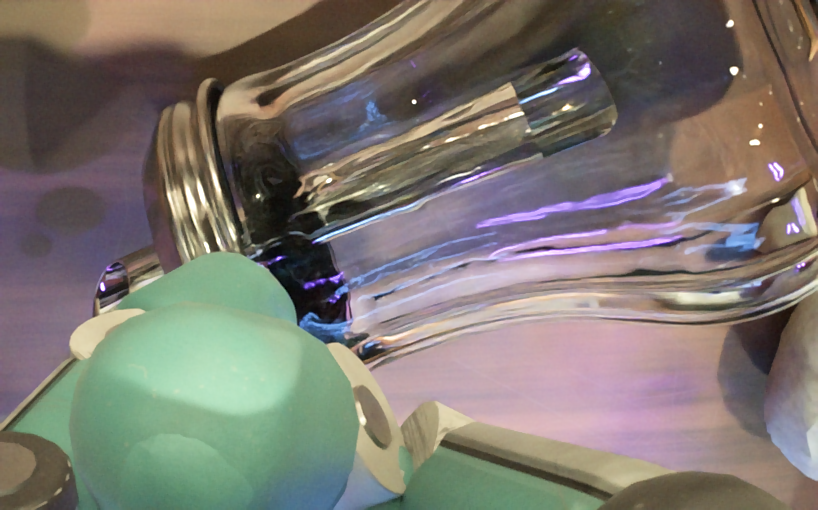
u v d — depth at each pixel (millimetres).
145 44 255
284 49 263
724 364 325
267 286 188
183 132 227
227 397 102
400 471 128
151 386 102
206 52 259
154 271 241
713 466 339
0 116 253
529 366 311
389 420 132
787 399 296
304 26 262
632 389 321
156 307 178
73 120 257
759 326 323
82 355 168
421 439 132
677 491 85
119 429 102
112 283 255
